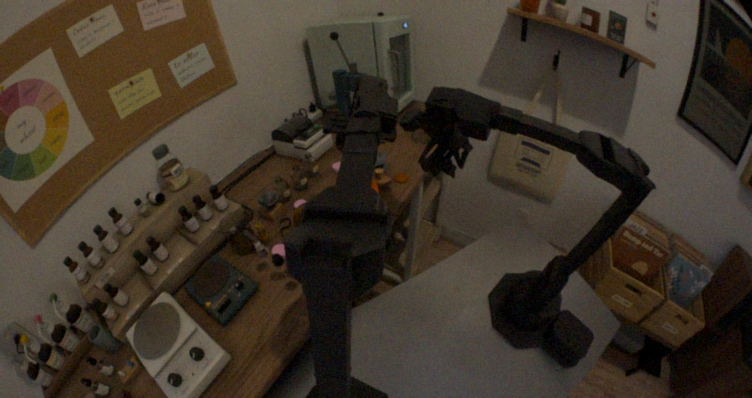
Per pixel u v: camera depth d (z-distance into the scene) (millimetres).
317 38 872
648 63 281
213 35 651
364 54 831
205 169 882
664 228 610
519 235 689
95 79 445
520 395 436
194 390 450
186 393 438
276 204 759
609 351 892
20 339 398
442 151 477
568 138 261
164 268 651
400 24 785
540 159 930
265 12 749
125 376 497
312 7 888
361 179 320
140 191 711
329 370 304
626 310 691
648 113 447
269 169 938
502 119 318
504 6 600
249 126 956
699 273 403
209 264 659
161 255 651
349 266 234
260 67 866
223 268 642
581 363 427
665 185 525
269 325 561
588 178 834
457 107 354
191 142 793
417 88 1118
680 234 536
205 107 775
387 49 790
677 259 500
